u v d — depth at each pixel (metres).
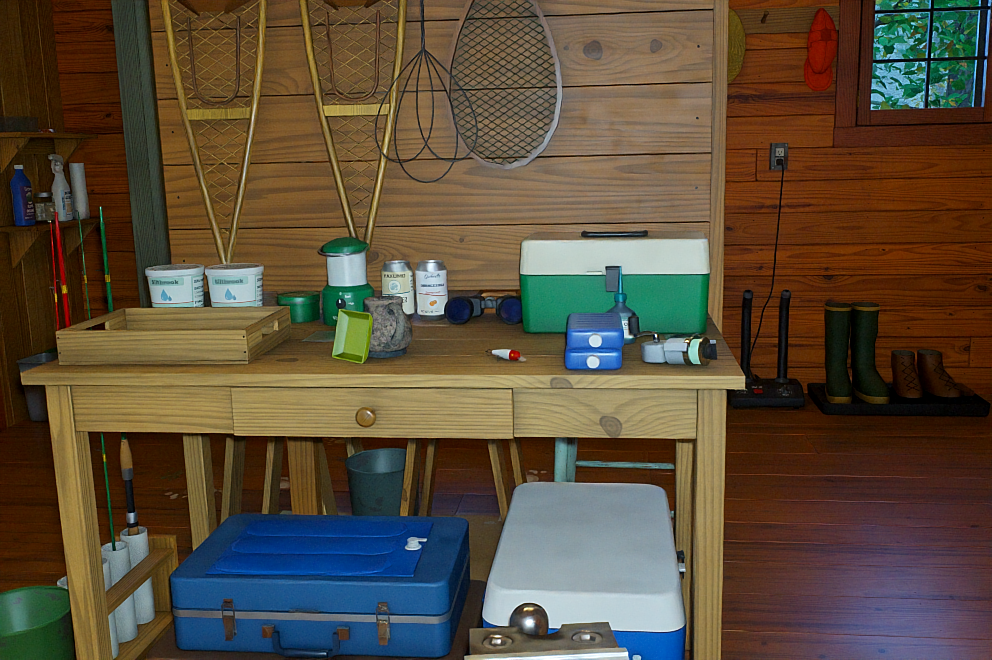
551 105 1.972
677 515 2.040
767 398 3.974
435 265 1.979
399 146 2.034
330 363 1.610
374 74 2.011
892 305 4.132
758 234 4.138
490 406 1.521
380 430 1.550
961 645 2.090
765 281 4.173
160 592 2.285
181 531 2.832
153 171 3.970
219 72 2.048
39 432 3.903
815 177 4.066
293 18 2.008
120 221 4.464
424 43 1.913
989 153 3.967
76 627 1.704
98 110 4.374
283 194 2.083
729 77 3.924
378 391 1.538
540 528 1.849
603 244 1.774
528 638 1.096
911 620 2.204
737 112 4.052
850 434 3.622
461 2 1.963
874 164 4.028
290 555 1.852
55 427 1.634
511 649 1.069
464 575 1.963
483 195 2.033
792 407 4.012
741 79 4.025
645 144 1.974
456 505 2.989
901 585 2.379
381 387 1.539
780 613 2.251
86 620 1.699
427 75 1.999
